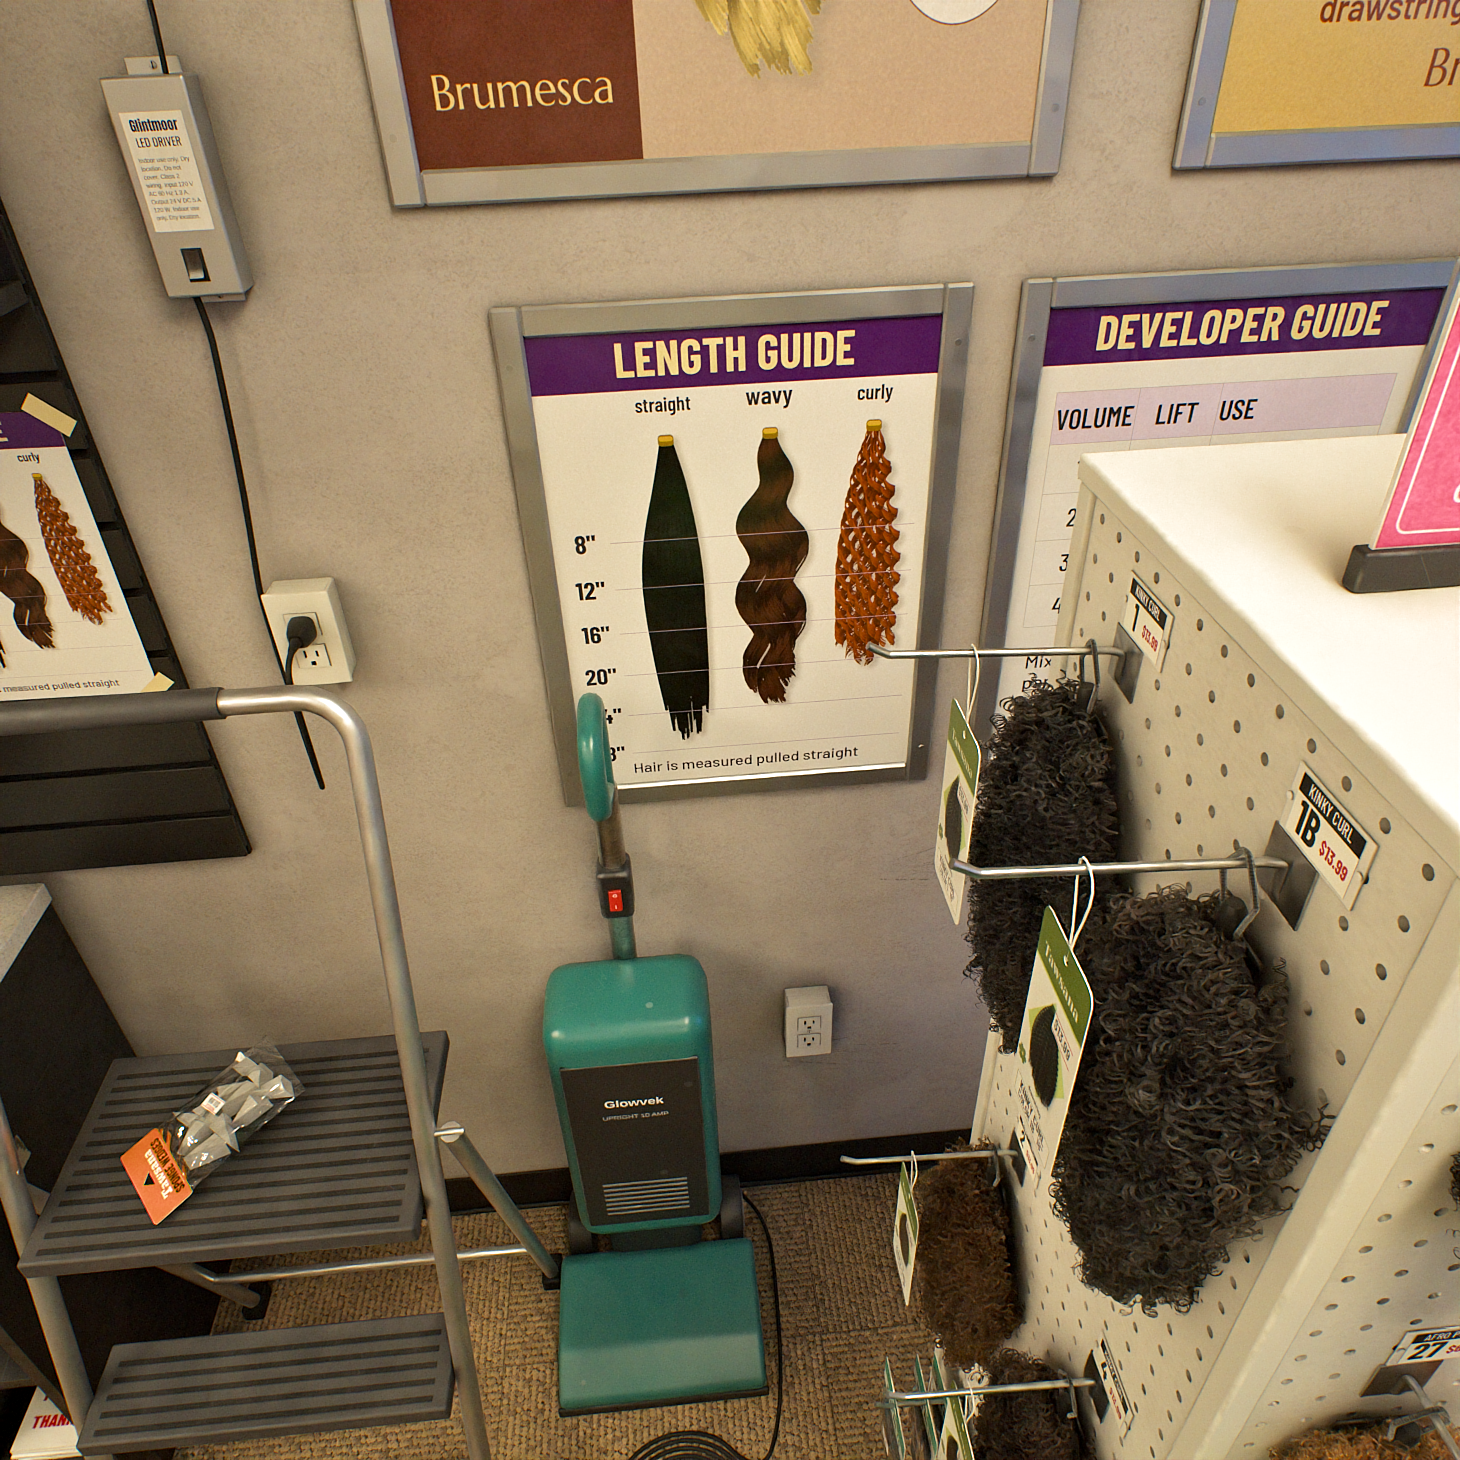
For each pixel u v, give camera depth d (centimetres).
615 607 119.6
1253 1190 47.1
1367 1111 40.6
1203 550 51.6
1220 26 91.4
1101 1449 73.4
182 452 106.0
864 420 109.6
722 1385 156.4
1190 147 96.8
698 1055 136.6
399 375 103.6
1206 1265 54.0
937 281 102.9
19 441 101.9
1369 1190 42.8
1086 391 109.9
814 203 98.0
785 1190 186.9
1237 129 96.9
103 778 125.2
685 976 139.6
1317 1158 44.2
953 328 104.3
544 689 125.7
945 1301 92.5
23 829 129.7
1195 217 101.5
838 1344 165.3
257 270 97.1
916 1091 177.3
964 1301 92.7
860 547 117.9
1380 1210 44.6
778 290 102.1
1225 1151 46.4
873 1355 163.8
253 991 150.4
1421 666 42.4
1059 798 60.7
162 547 111.6
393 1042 128.9
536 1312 170.9
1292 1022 46.0
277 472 108.0
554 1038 133.4
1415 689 41.1
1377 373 111.4
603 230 97.7
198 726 122.9
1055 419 111.3
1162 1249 53.6
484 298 100.2
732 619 121.8
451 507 111.8
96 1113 121.9
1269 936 47.3
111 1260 107.9
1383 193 101.7
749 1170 185.6
